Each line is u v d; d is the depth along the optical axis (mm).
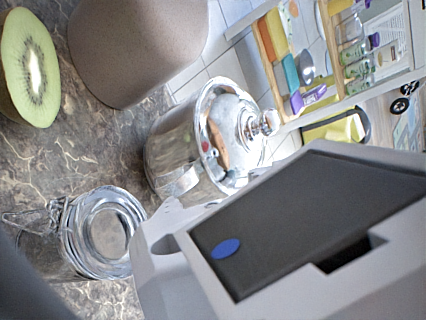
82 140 259
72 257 169
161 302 75
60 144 247
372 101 3324
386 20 2413
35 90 201
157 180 277
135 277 83
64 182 251
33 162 235
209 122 229
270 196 52
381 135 3572
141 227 98
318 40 2477
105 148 273
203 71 1673
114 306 288
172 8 206
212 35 1701
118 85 247
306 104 1944
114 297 288
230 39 1798
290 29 1862
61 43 243
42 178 240
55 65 212
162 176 270
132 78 238
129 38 211
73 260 170
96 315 277
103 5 209
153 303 77
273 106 2121
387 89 1548
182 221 92
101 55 230
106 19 211
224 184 253
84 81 254
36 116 207
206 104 231
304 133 2340
